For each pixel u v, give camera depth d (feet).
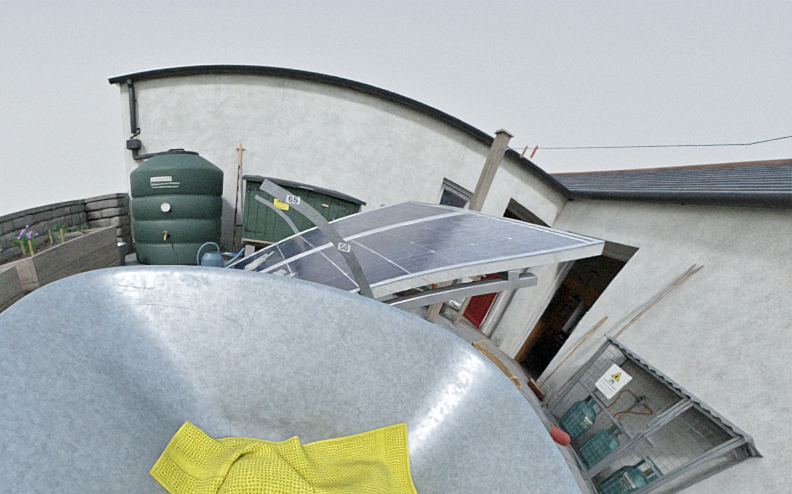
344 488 1.125
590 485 2.839
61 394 1.047
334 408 1.413
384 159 3.758
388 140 3.071
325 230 1.336
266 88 2.717
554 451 0.565
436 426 1.234
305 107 3.036
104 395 1.200
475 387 1.009
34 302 1.049
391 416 1.355
